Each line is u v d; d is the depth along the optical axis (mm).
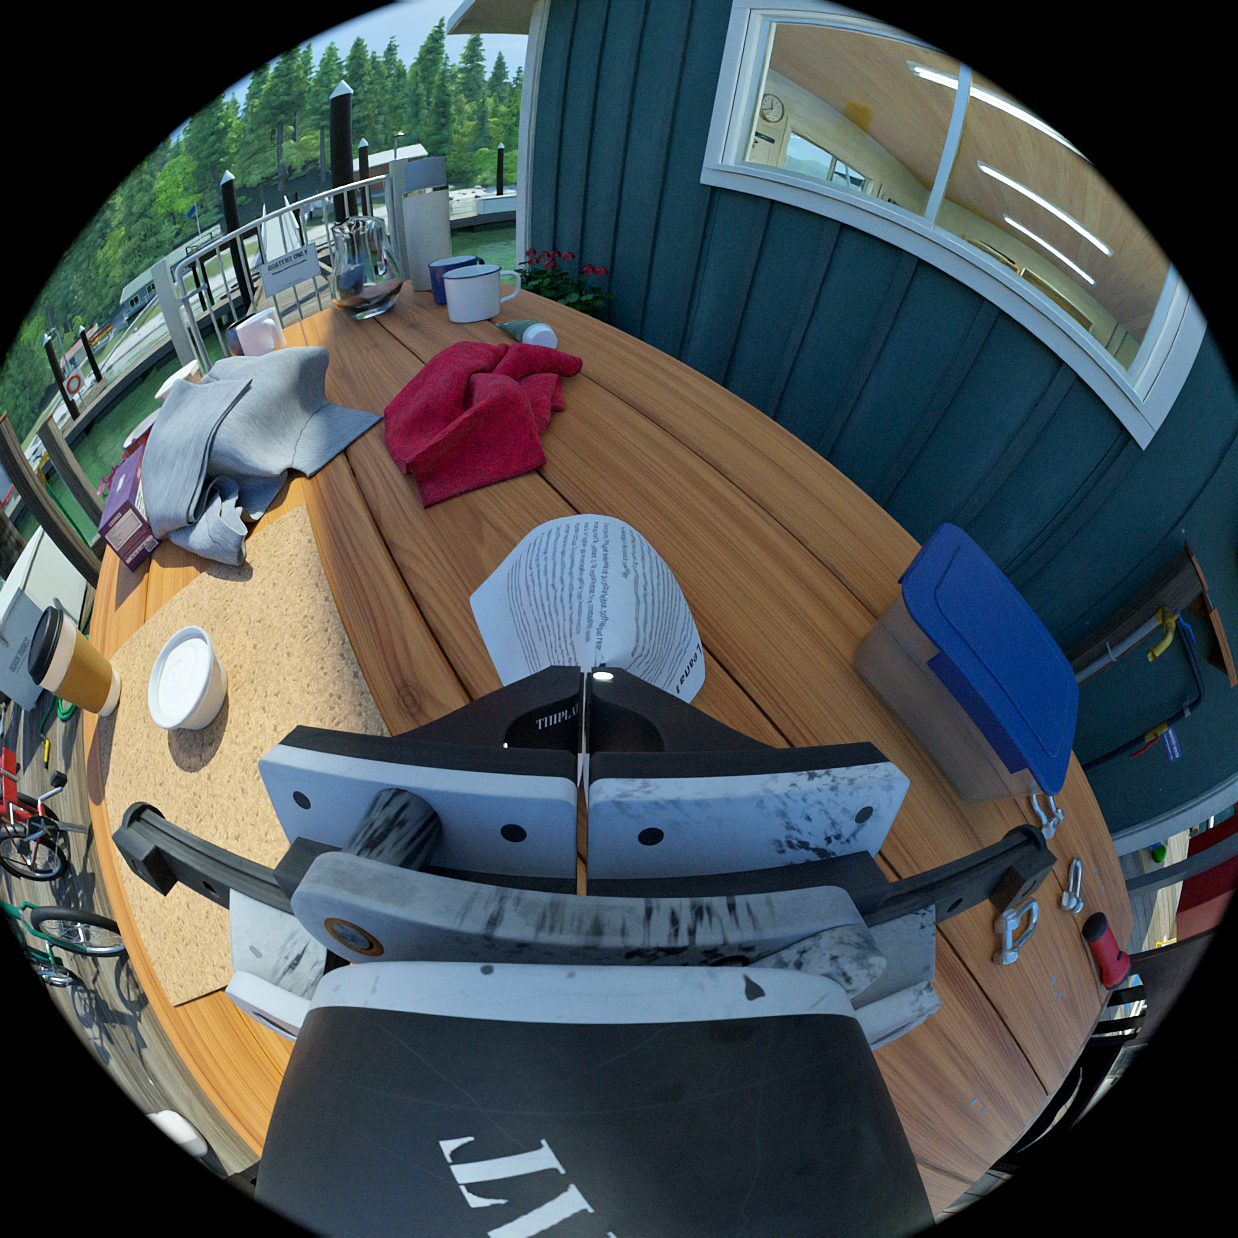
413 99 16463
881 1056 128
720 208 880
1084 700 711
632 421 369
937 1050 120
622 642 130
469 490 303
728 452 359
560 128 897
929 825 207
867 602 290
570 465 328
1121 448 378
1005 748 160
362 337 478
